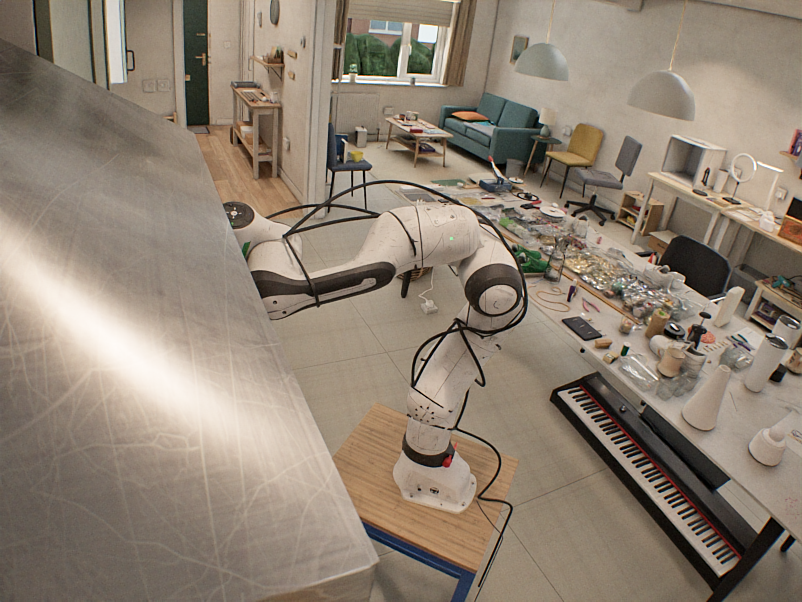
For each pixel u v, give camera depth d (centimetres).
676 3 456.4
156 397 16.3
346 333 317.4
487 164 698.4
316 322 324.6
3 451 13.5
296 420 21.2
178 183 39.2
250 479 16.0
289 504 16.2
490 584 181.2
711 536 191.3
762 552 135.1
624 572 186.8
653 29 489.2
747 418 160.2
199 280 26.6
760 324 378.7
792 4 295.7
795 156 362.3
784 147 385.7
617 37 534.9
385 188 563.8
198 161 50.8
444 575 183.6
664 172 466.2
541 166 687.0
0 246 16.6
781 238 348.9
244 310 27.3
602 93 570.9
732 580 145.0
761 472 137.8
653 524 208.0
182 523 14.9
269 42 552.0
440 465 122.8
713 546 188.0
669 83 184.2
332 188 476.5
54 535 13.4
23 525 13.1
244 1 661.9
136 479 14.7
